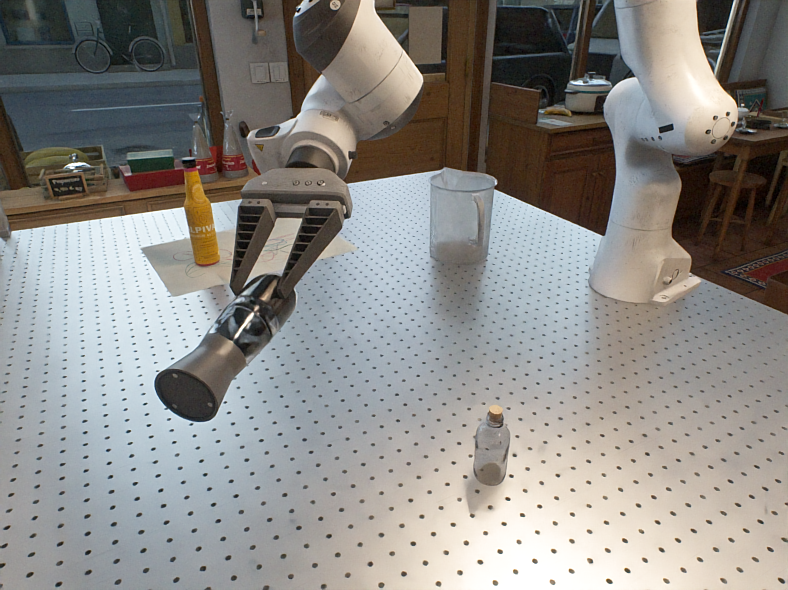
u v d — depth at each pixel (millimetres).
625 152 979
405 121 701
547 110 3186
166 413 756
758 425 737
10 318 986
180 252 1248
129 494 632
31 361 867
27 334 938
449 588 530
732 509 615
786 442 709
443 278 1131
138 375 834
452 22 2918
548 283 1111
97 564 554
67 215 1953
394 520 599
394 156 3094
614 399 783
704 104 826
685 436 717
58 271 1159
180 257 1224
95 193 2008
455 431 723
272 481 648
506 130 3158
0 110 2247
